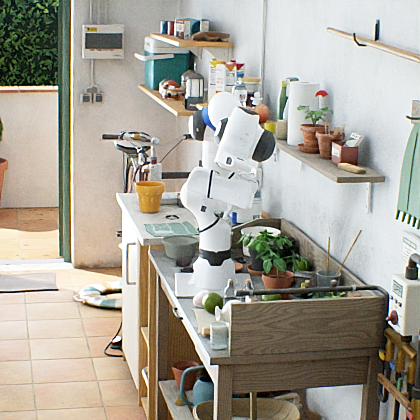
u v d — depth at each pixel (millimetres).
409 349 2830
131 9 6560
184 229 4314
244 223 4181
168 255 4017
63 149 6852
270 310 2954
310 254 3810
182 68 6111
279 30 4287
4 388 4802
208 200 3522
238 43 5024
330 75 3640
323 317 2997
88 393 4784
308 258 3836
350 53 3424
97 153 6734
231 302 3218
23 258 7092
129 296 4828
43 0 9249
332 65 3615
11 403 4631
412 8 2886
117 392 4809
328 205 3700
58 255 7209
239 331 2948
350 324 3022
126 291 4940
